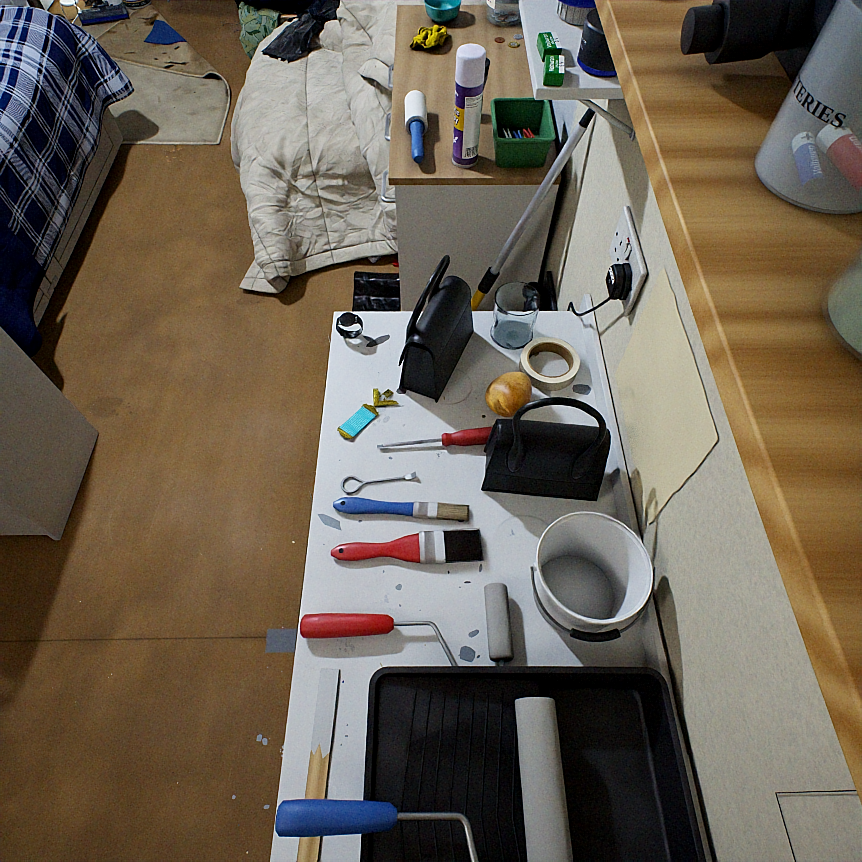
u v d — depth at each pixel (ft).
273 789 4.594
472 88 3.747
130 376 6.730
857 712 0.637
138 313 7.248
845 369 0.876
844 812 1.473
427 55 5.026
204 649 5.141
